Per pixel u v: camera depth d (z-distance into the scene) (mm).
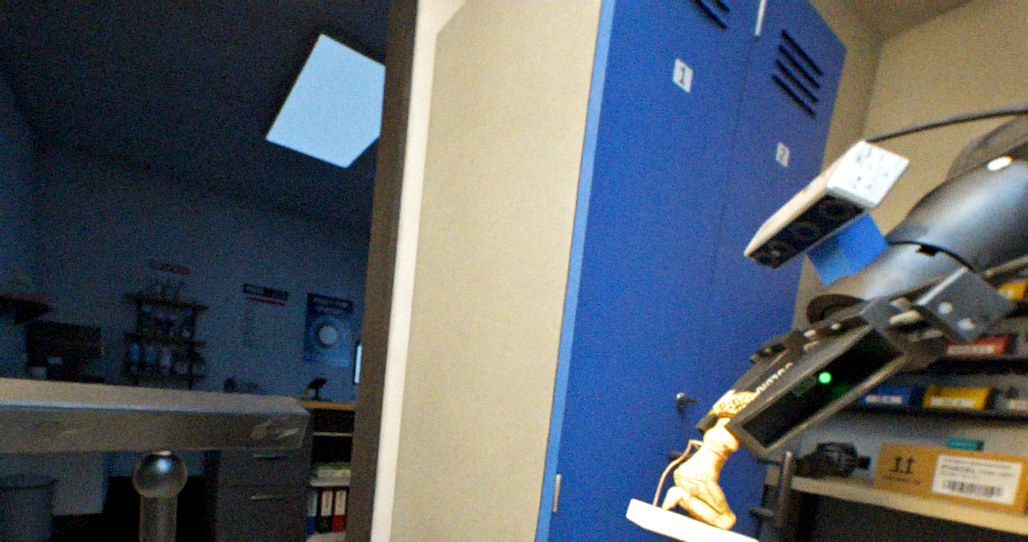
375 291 1013
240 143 3297
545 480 661
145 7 2164
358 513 1053
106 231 3798
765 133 800
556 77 660
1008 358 1537
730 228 787
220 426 274
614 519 728
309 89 2551
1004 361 1592
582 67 620
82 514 2954
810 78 931
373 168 3478
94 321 3838
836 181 233
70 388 231
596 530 709
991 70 1721
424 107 958
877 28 1907
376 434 1001
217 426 273
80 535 2849
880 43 1955
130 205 3855
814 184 259
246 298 4410
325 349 4874
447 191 895
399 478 1024
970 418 1713
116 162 3772
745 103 758
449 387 870
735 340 844
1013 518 1259
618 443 707
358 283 4960
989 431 1686
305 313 4718
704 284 770
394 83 965
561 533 668
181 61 2496
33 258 3520
